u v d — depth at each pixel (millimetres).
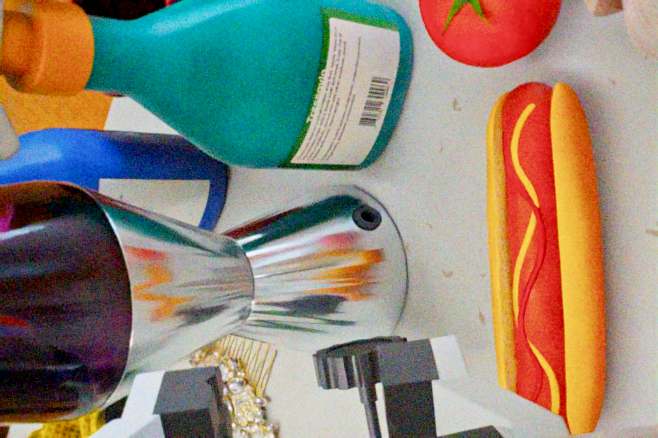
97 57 315
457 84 408
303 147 393
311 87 377
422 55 420
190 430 148
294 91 372
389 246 430
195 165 496
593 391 349
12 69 300
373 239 427
